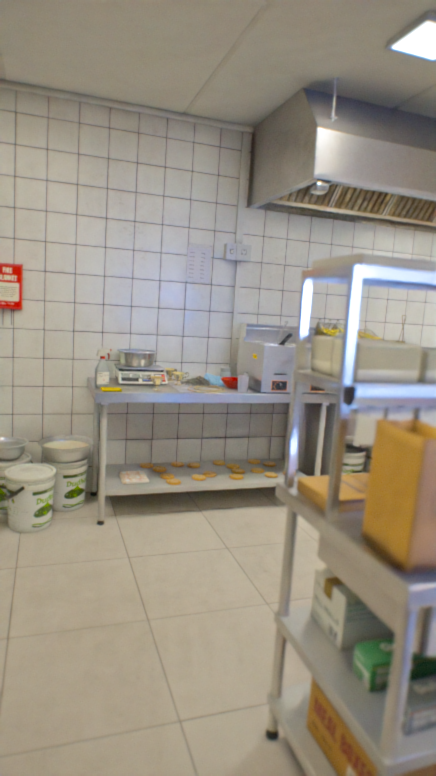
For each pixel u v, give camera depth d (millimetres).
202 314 3900
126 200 3594
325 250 4144
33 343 3547
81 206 3507
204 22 2420
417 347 1353
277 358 3447
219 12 2329
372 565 1145
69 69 3010
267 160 3520
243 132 3751
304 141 3009
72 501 3457
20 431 3611
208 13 2343
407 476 1086
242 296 3980
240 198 3822
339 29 2403
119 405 3807
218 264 3879
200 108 3482
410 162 3078
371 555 1162
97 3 2318
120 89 3252
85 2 2315
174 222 3725
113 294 3667
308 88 3061
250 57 2730
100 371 3240
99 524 3271
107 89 3264
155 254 3718
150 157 3600
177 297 3818
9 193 3353
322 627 1585
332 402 3621
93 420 3690
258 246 3958
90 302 3625
